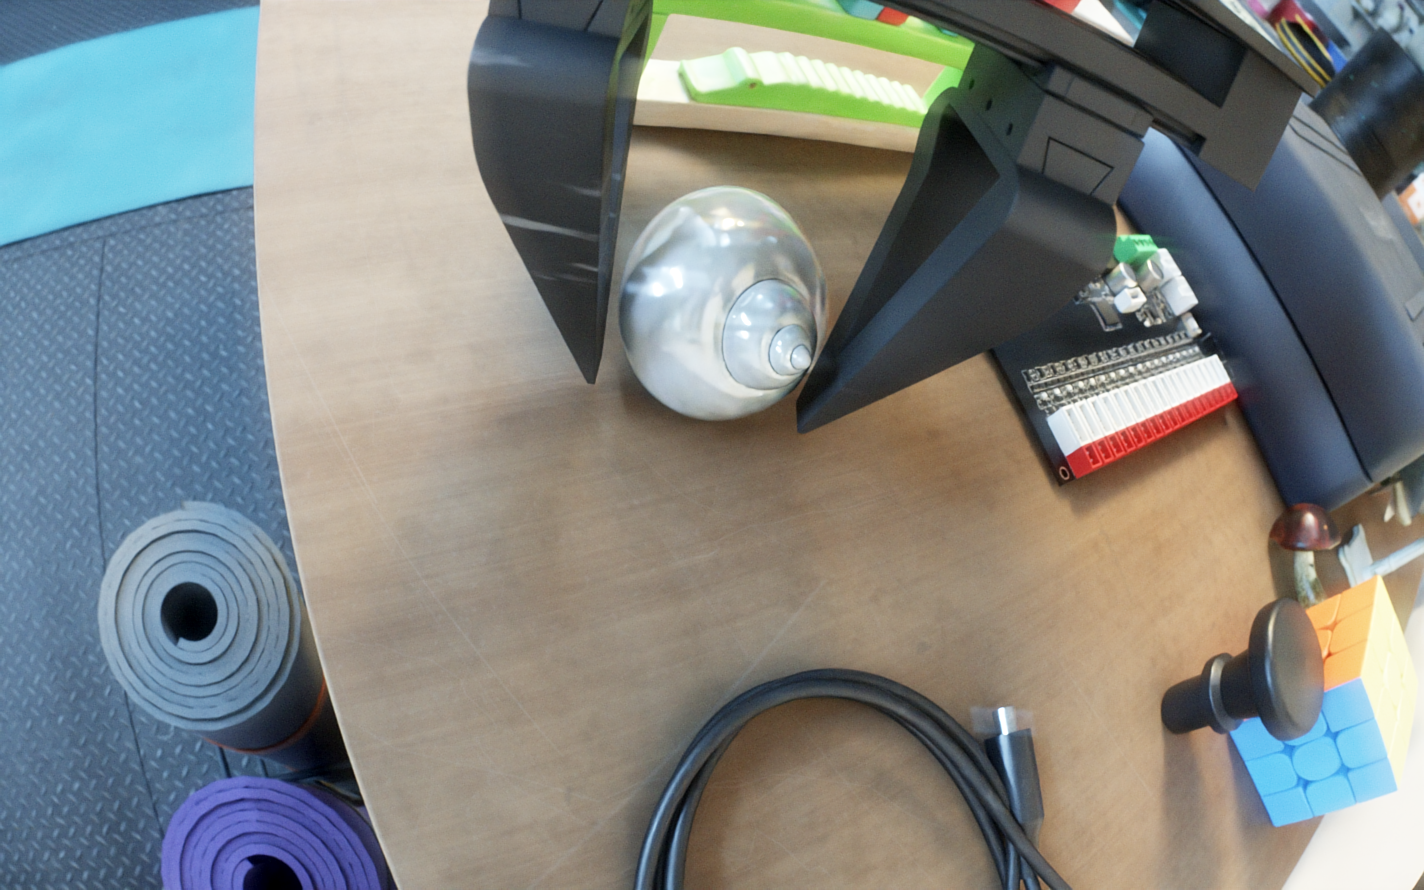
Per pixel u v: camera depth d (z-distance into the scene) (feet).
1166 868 0.515
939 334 0.415
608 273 0.482
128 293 3.141
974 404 0.681
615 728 0.438
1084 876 0.488
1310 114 1.066
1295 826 0.598
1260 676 0.465
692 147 0.708
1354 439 0.734
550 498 0.494
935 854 0.462
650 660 0.467
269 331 0.472
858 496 0.583
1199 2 0.233
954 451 0.643
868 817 0.462
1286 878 0.557
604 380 0.551
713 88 0.685
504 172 0.352
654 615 0.482
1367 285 0.681
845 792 0.466
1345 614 0.576
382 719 0.390
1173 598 0.672
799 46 0.883
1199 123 0.309
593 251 0.399
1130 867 0.505
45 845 1.847
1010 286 0.369
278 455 0.438
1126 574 0.659
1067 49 0.298
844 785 0.468
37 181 3.113
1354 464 0.738
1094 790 0.531
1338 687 0.495
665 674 0.466
